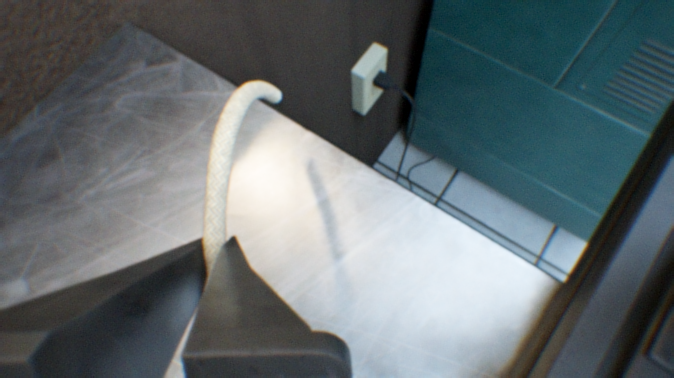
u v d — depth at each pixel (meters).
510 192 1.108
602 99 0.698
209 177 0.138
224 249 0.131
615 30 0.591
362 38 0.668
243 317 0.081
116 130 0.257
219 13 0.369
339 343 0.076
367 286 0.217
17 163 0.251
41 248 0.231
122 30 0.286
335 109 0.733
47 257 0.229
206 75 0.270
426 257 0.221
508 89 0.808
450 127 1.030
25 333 0.075
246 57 0.436
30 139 0.257
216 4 0.360
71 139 0.256
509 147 0.954
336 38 0.590
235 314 0.082
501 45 0.733
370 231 0.227
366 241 0.225
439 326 0.208
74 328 0.082
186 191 0.240
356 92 0.750
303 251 0.225
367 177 0.239
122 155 0.250
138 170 0.246
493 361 0.201
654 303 0.176
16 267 0.227
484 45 0.755
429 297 0.213
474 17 0.718
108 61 0.277
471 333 0.206
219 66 0.407
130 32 0.285
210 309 0.085
